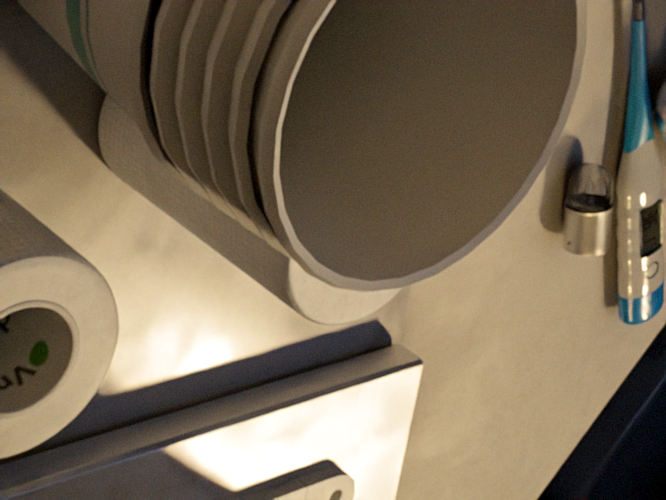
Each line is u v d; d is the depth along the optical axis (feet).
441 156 0.938
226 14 0.776
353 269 0.858
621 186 1.659
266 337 1.429
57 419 0.950
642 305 1.769
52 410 0.944
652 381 7.959
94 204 1.221
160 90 0.826
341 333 1.498
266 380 1.457
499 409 1.746
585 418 1.882
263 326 1.419
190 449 1.359
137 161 1.145
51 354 0.947
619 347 1.858
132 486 1.331
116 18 0.859
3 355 0.968
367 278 0.857
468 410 1.706
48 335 0.951
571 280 1.722
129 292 1.289
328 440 1.485
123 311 1.295
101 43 0.884
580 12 0.867
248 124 0.774
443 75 0.950
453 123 0.942
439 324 1.596
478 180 0.920
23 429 0.936
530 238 1.633
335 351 1.505
